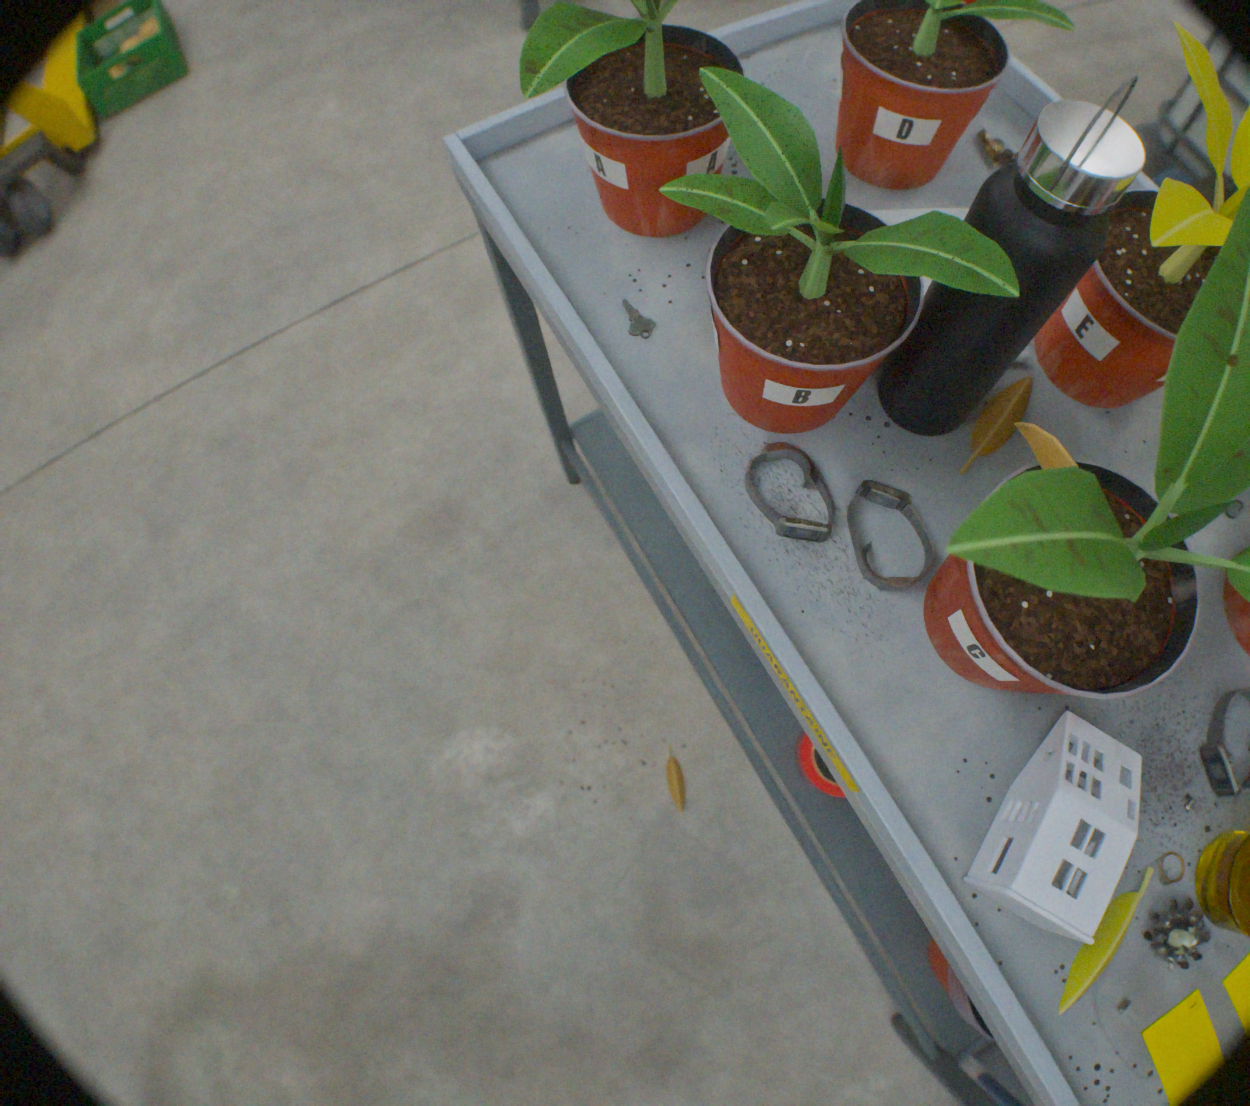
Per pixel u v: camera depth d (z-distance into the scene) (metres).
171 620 1.259
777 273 0.437
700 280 0.566
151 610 1.267
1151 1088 0.364
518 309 0.802
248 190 1.604
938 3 0.405
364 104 1.683
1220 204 0.367
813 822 0.919
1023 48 1.689
